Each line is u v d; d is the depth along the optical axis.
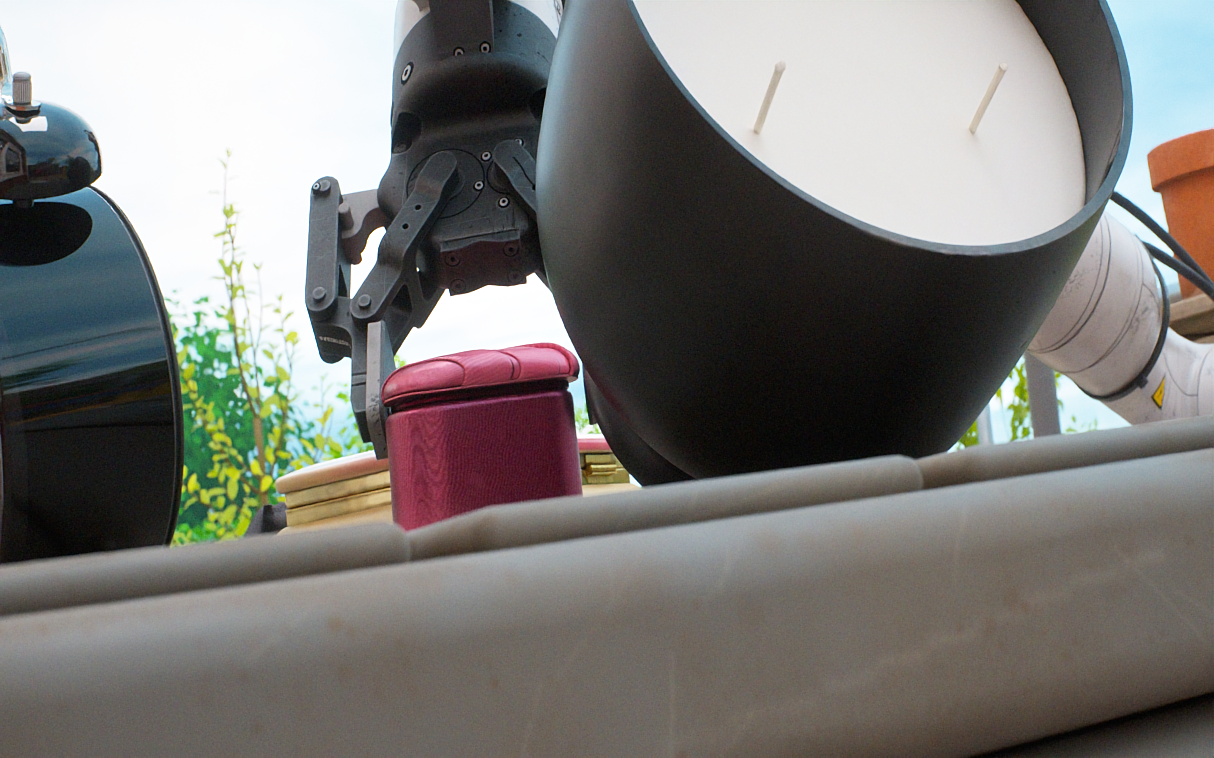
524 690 0.250
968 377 0.486
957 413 0.501
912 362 0.470
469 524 0.273
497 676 0.248
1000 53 0.540
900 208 0.487
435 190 0.688
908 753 0.288
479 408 0.629
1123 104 0.501
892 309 0.455
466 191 0.697
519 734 0.249
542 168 0.518
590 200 0.484
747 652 0.270
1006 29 0.547
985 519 0.300
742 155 0.440
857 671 0.281
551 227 0.512
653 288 0.476
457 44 0.699
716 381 0.481
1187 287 1.961
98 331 0.463
